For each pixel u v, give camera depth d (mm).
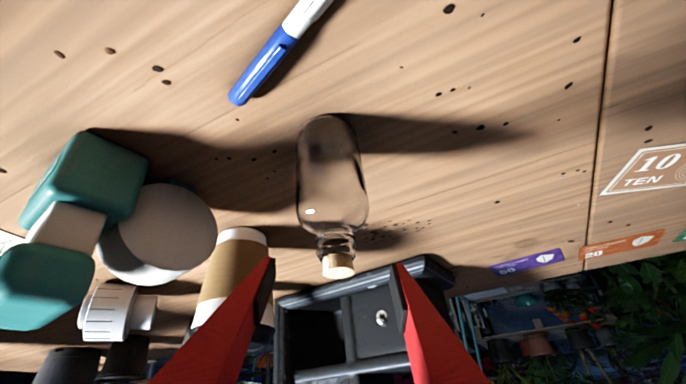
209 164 241
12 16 148
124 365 583
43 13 148
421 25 165
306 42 169
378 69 185
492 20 166
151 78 179
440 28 167
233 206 288
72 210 185
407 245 380
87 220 188
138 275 217
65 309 162
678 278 2589
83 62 169
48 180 180
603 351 8553
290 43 157
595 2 162
